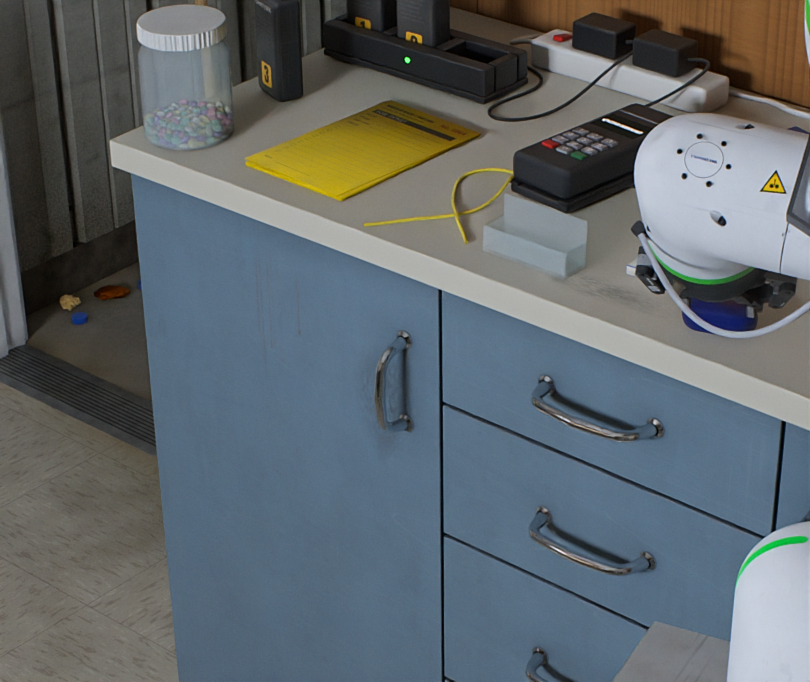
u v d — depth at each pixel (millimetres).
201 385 2479
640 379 2012
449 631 2372
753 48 2395
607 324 1975
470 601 2325
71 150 3907
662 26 2467
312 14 4247
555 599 2230
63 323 3937
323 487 2410
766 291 1838
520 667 2317
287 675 2622
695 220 1558
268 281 2315
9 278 3786
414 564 2361
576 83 2450
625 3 2488
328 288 2254
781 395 1873
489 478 2216
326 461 2385
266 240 2287
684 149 1549
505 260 2084
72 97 3848
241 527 2550
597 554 2158
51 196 3899
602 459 2093
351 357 2278
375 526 2378
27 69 3743
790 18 2344
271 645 2617
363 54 2485
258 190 2231
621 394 2037
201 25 2265
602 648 2215
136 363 3805
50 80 3793
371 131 2334
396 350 2195
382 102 2404
